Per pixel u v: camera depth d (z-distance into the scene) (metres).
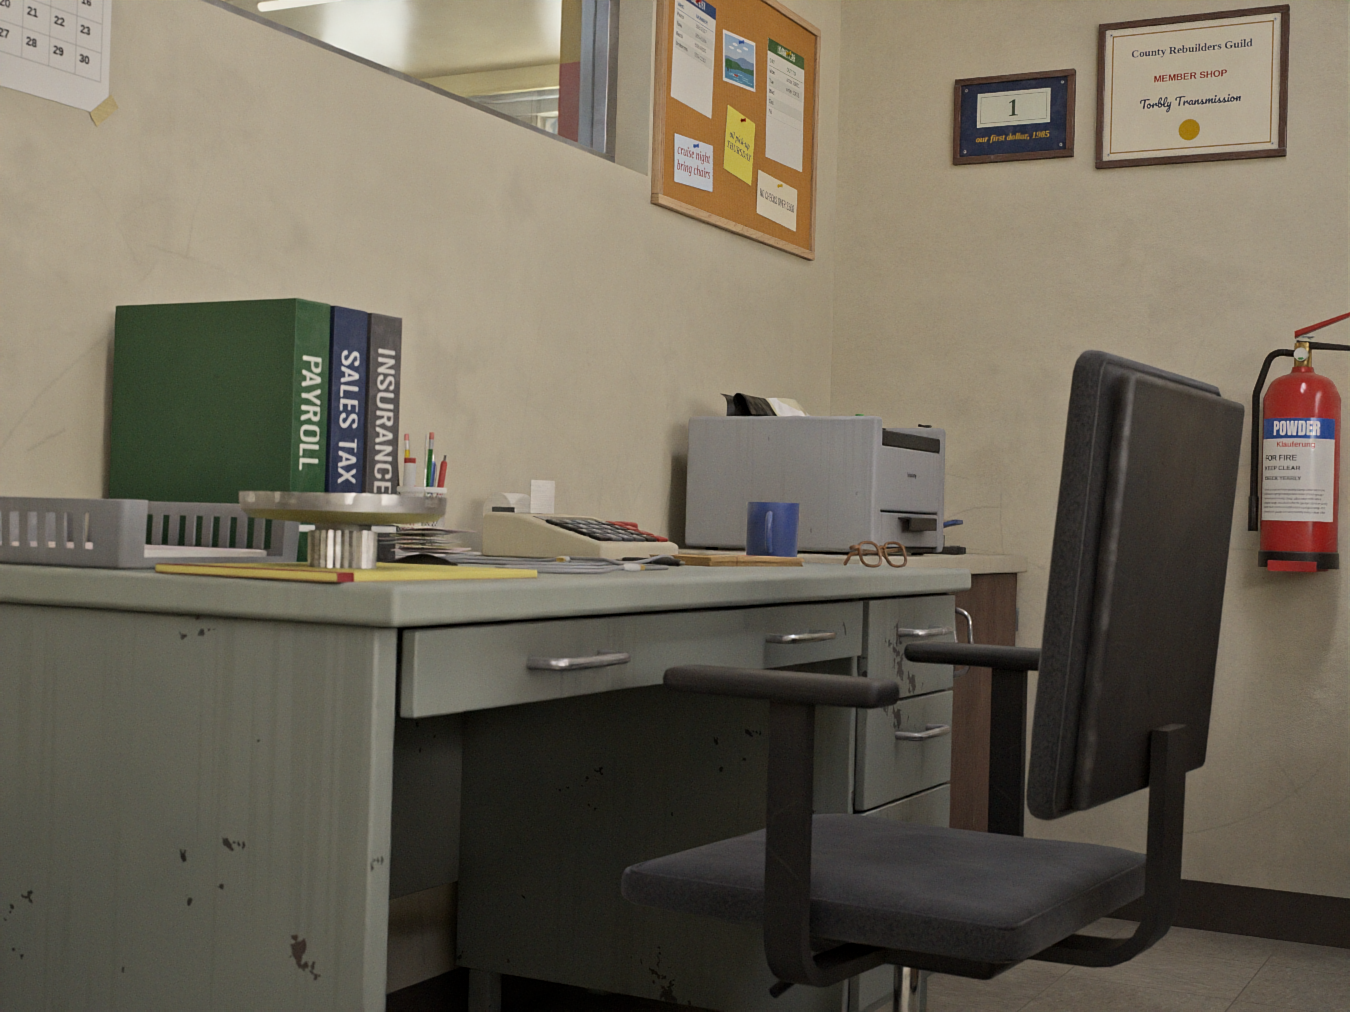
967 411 3.912
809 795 1.641
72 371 2.051
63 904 1.631
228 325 1.995
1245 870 3.612
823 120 3.999
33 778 1.653
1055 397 3.821
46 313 2.015
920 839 1.939
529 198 2.914
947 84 3.954
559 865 2.623
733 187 3.571
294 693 1.512
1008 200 3.881
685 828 2.528
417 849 2.613
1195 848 3.659
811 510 3.189
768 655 2.134
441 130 2.691
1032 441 3.842
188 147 2.212
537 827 2.643
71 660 1.634
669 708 2.545
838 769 2.422
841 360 4.054
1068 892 1.747
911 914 1.639
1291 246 3.603
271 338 1.965
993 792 2.127
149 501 1.943
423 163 2.651
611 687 1.795
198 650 1.563
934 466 3.416
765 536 2.702
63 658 1.639
